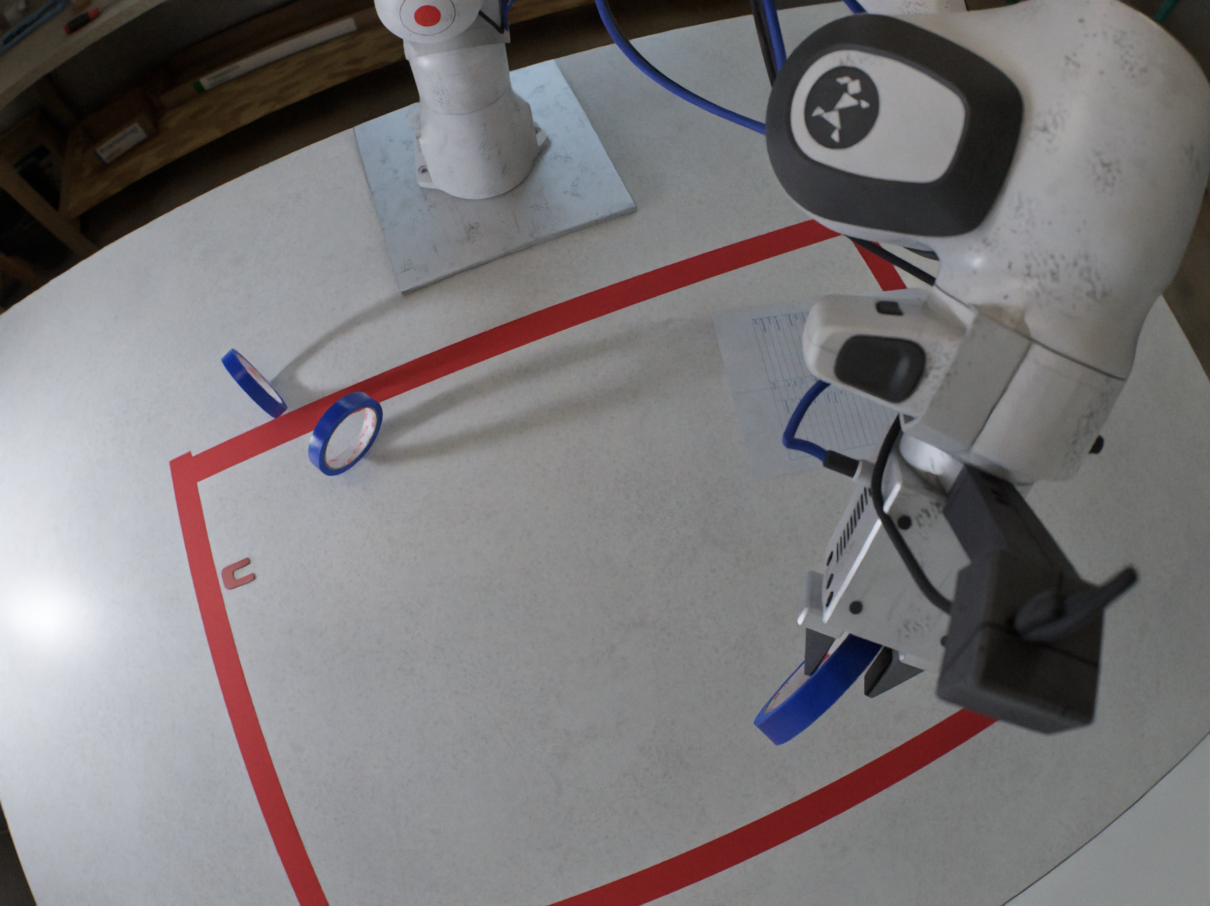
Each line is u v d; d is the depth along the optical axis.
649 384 0.745
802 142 0.227
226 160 1.819
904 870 0.593
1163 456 0.727
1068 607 0.134
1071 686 0.143
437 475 0.713
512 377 0.746
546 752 0.633
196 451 0.719
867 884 0.590
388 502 0.704
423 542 0.692
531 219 0.795
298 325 0.766
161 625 0.659
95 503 0.699
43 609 0.657
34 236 1.541
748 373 0.749
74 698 0.628
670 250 0.796
